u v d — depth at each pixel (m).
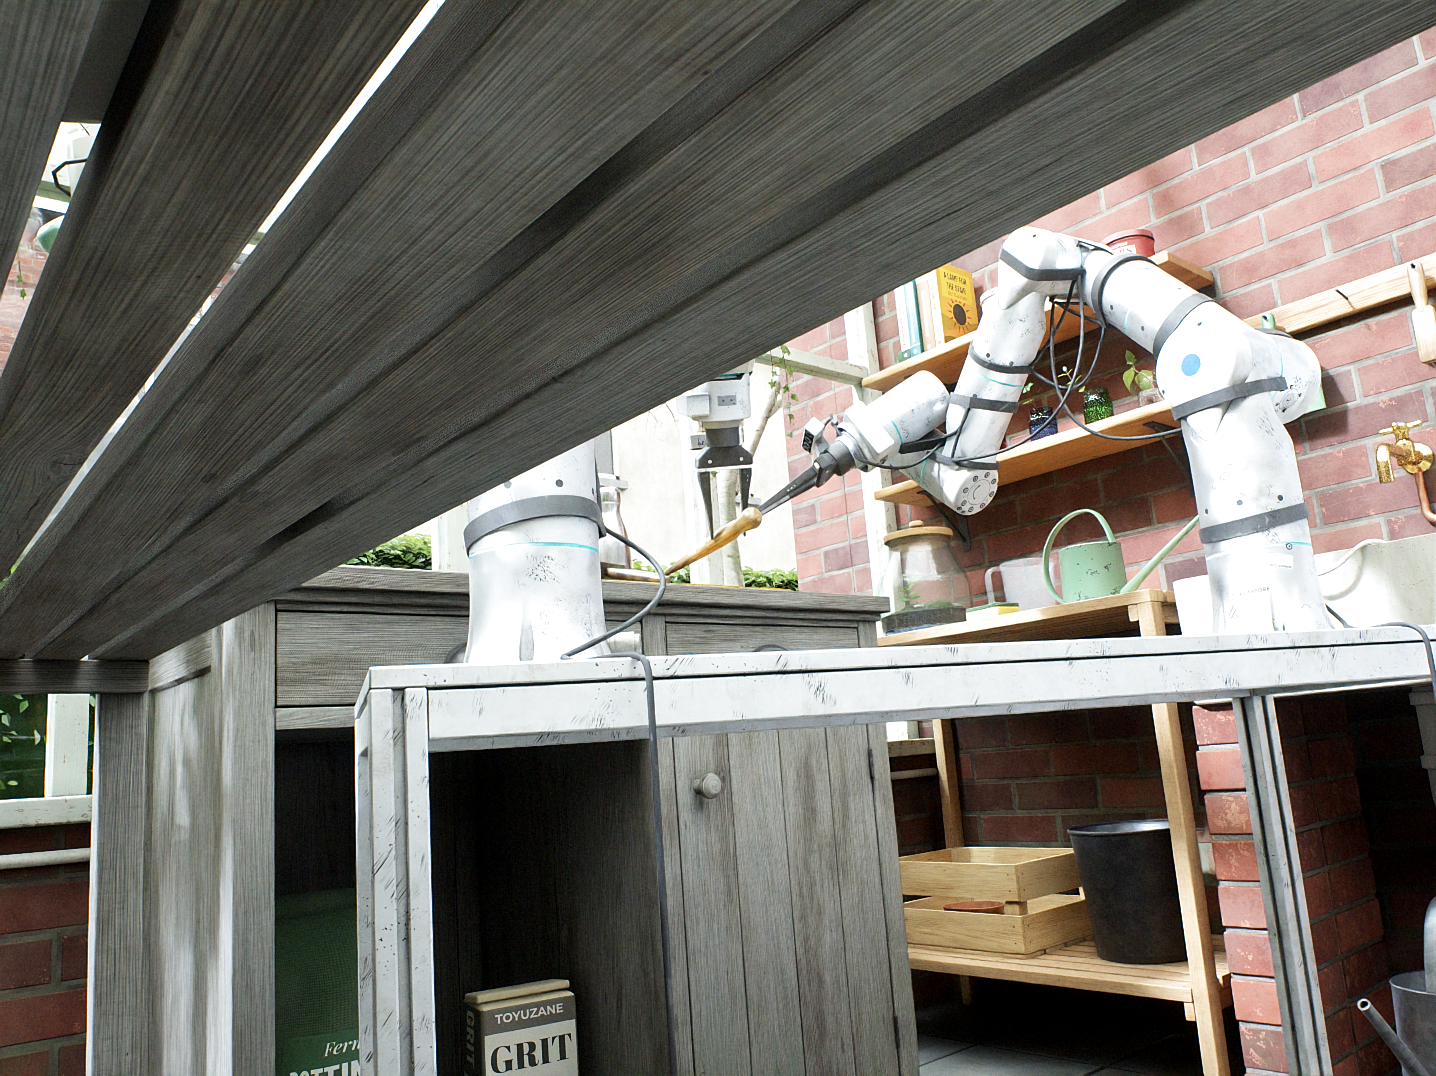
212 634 1.249
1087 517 2.456
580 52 0.196
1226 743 1.738
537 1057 1.495
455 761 1.875
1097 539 2.432
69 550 0.548
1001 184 0.254
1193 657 1.027
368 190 0.236
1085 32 0.212
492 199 0.244
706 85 0.222
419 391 0.362
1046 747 2.496
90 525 0.502
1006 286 1.684
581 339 0.328
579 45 0.194
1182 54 0.209
